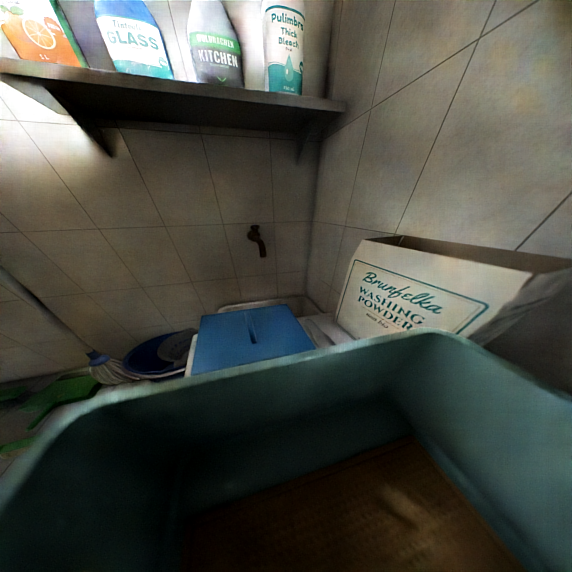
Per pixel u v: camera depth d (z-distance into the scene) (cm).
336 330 37.3
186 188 56.3
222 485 16.6
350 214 51.2
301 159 58.9
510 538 13.7
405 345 17.1
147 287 75.4
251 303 93.8
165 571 12.7
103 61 38.2
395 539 13.7
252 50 42.0
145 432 14.1
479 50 22.1
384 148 36.8
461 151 25.7
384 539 13.7
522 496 13.2
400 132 33.1
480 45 21.9
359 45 36.9
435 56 26.1
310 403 20.0
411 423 21.0
